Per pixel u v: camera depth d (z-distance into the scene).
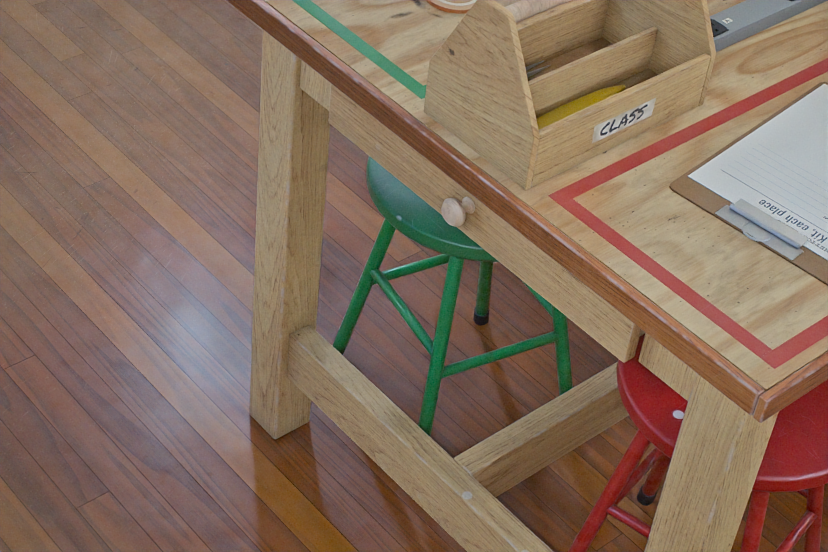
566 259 1.690
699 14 1.833
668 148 1.822
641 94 1.789
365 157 3.045
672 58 1.893
